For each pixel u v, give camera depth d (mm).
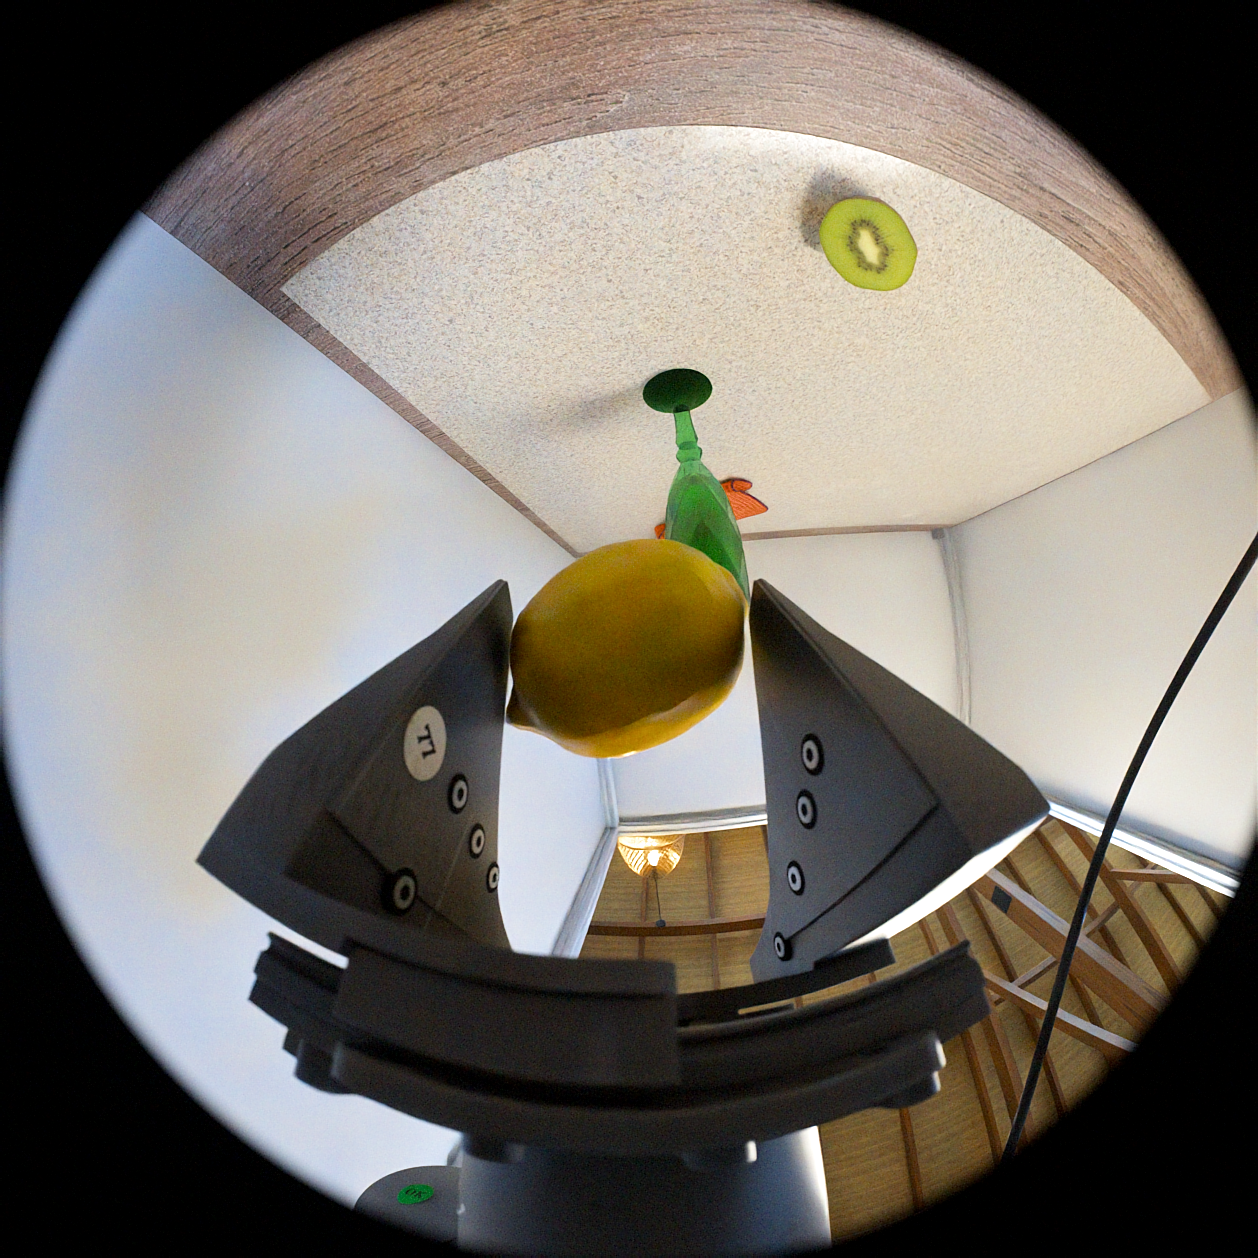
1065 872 1330
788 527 746
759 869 2874
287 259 66
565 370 242
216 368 71
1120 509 232
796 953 55
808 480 495
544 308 174
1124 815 193
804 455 415
